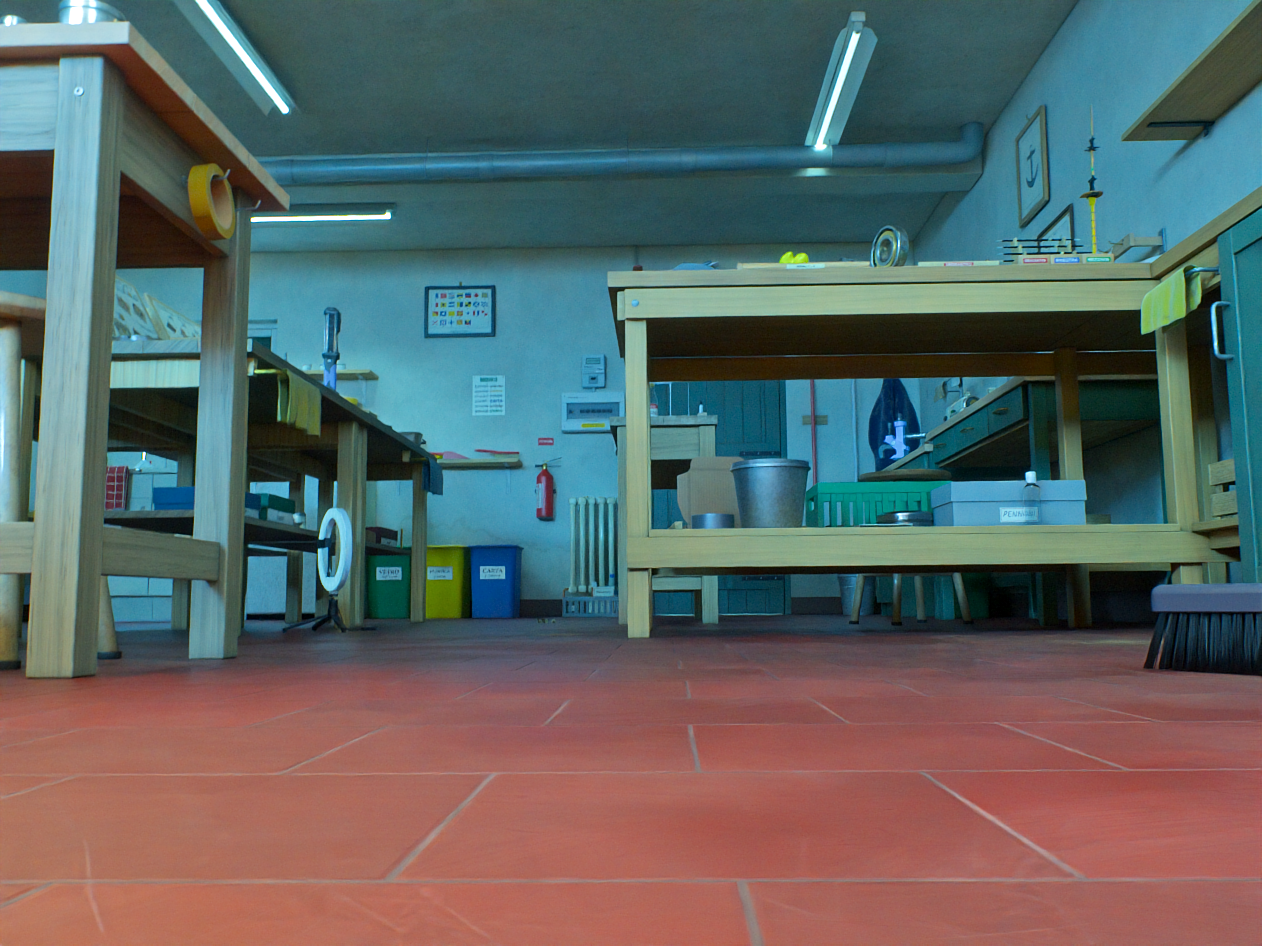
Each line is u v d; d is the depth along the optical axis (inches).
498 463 266.35
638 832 14.81
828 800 17.06
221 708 33.47
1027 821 15.31
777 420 271.45
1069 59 169.87
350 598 155.22
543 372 274.41
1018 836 14.34
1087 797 17.12
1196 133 128.92
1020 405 137.20
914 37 176.24
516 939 10.12
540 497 266.18
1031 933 10.17
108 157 52.12
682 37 175.60
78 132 51.35
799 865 12.87
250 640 100.93
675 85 191.86
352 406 151.89
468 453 272.54
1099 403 134.94
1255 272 82.38
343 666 56.12
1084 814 15.77
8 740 25.80
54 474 49.46
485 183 218.45
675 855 13.44
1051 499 100.90
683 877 12.36
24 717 31.24
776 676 45.64
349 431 157.98
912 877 12.26
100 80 51.63
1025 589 193.53
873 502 113.85
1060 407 125.36
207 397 66.87
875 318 112.38
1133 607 149.01
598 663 56.79
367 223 250.46
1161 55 138.84
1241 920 10.52
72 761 22.17
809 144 212.96
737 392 273.33
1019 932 10.20
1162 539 96.34
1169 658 47.12
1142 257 145.01
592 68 185.50
